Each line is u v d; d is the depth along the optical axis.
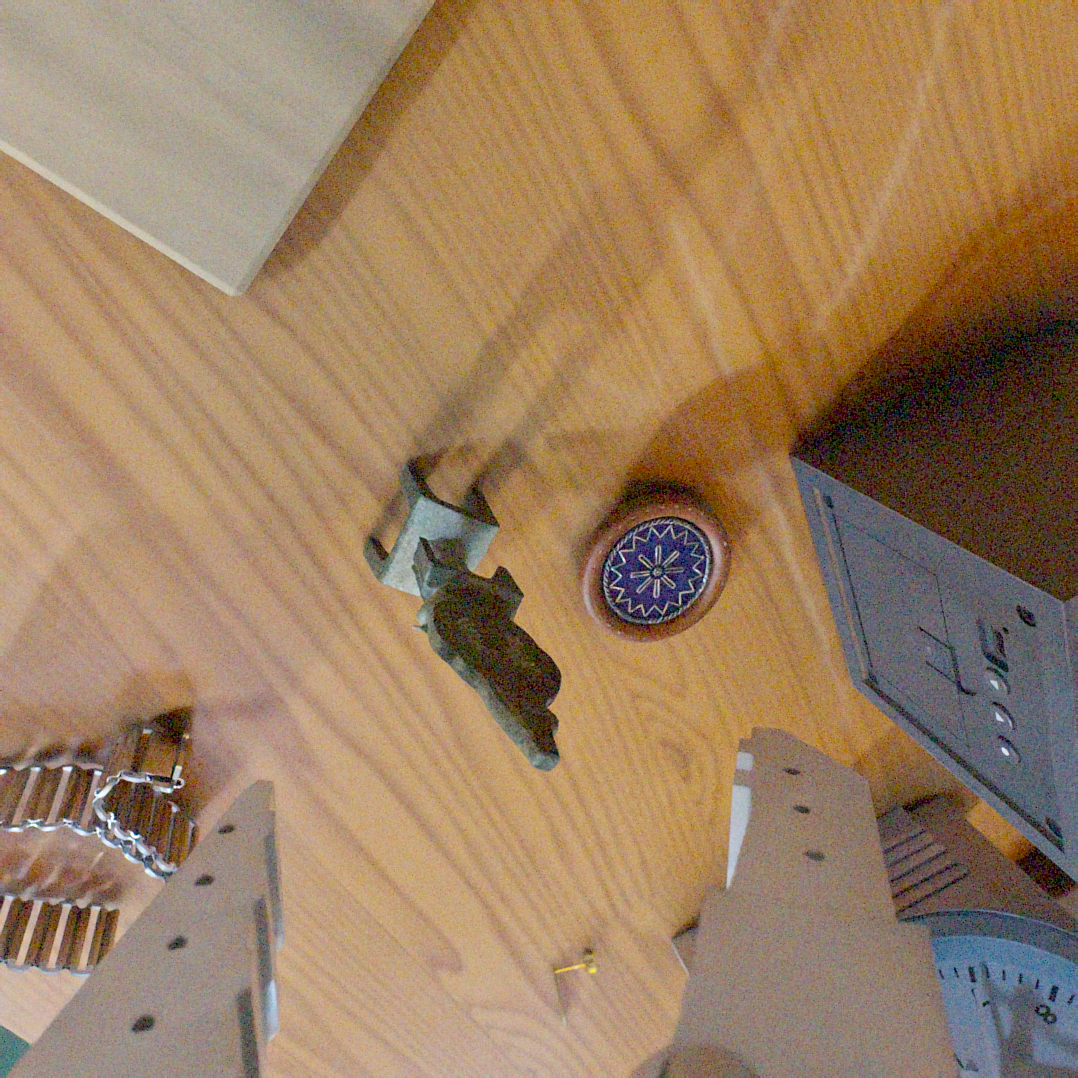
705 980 0.061
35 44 0.127
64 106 0.131
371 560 0.176
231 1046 0.070
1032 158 0.198
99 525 0.169
